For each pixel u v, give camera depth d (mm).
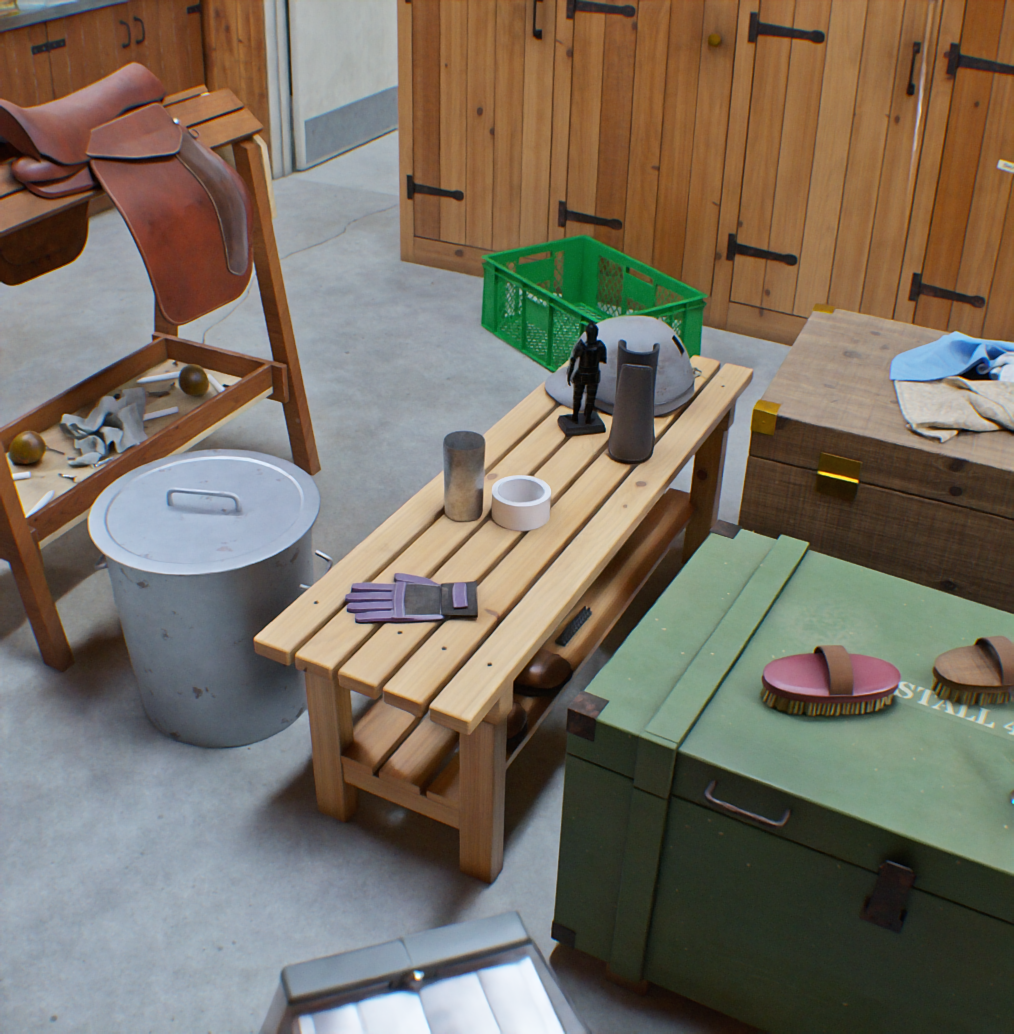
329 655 1754
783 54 3360
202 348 3005
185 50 4902
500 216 4076
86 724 2263
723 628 1692
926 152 3301
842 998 1559
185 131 2470
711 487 2629
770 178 3566
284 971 914
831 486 2016
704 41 3452
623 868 1640
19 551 2253
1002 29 3032
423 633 1804
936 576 2013
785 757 1489
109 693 2342
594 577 1968
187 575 1964
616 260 3803
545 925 1896
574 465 2230
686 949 1673
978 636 1700
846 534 2050
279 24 4889
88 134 2266
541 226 4021
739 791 1479
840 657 1548
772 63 3389
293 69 5052
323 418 3324
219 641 2073
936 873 1377
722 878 1567
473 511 2053
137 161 2348
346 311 3959
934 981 1459
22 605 2576
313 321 3886
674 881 1617
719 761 1483
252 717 2201
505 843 2045
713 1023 1738
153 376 2962
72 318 3906
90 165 2260
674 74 3546
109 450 2674
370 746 2006
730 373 2577
